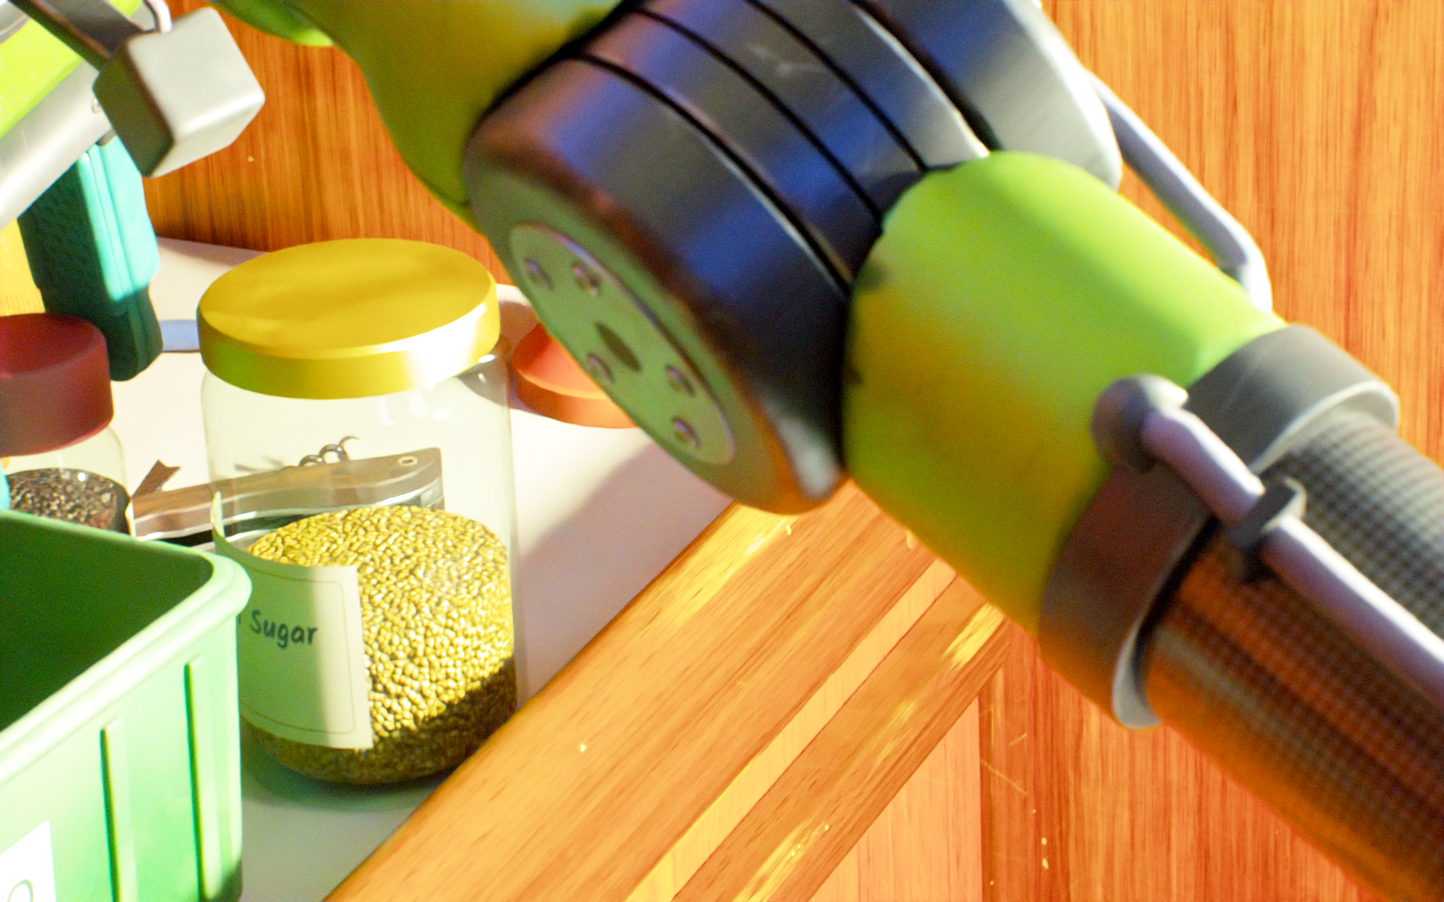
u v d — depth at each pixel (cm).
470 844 82.7
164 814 83.1
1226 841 117.6
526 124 54.1
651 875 91.4
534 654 98.1
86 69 86.1
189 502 102.8
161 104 77.2
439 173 57.6
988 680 111.5
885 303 52.8
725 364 52.9
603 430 110.5
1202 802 117.4
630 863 90.2
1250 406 50.8
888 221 53.1
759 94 53.2
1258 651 50.2
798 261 52.9
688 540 103.7
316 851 89.6
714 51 53.8
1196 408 50.8
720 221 52.6
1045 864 120.8
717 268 52.5
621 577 101.8
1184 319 51.9
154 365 116.4
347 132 121.5
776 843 99.8
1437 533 50.2
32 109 85.1
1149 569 50.5
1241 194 109.0
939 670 108.2
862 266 53.2
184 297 121.2
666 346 53.9
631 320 54.3
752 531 95.1
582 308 55.9
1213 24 107.4
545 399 111.3
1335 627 49.7
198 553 84.7
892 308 52.7
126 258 91.3
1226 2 106.9
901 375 52.7
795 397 53.2
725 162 52.9
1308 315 109.6
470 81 56.2
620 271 53.4
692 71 53.5
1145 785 118.0
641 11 55.0
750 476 55.8
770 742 97.0
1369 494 50.5
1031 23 54.0
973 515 52.4
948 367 52.3
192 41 77.9
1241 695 50.5
